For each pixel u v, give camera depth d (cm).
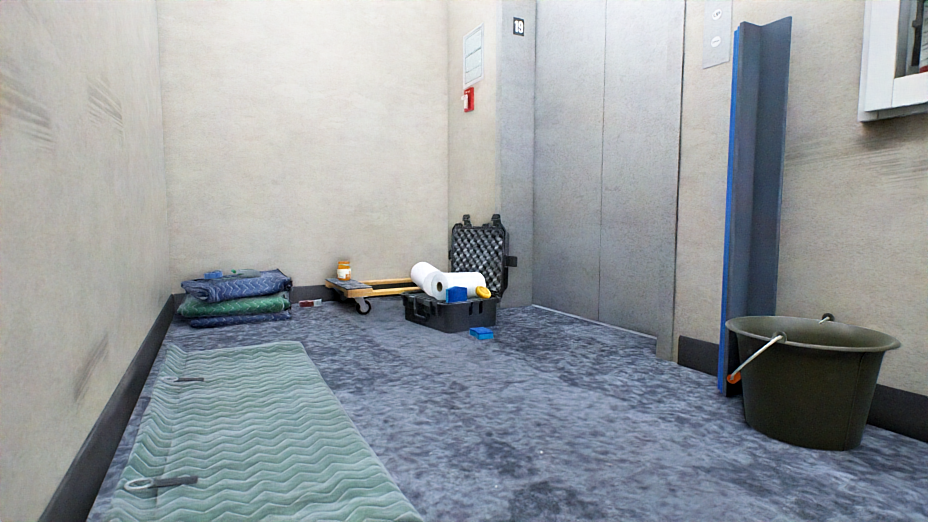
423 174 307.5
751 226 129.6
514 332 205.9
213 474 86.4
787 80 120.7
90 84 98.0
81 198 87.8
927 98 100.3
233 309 215.6
